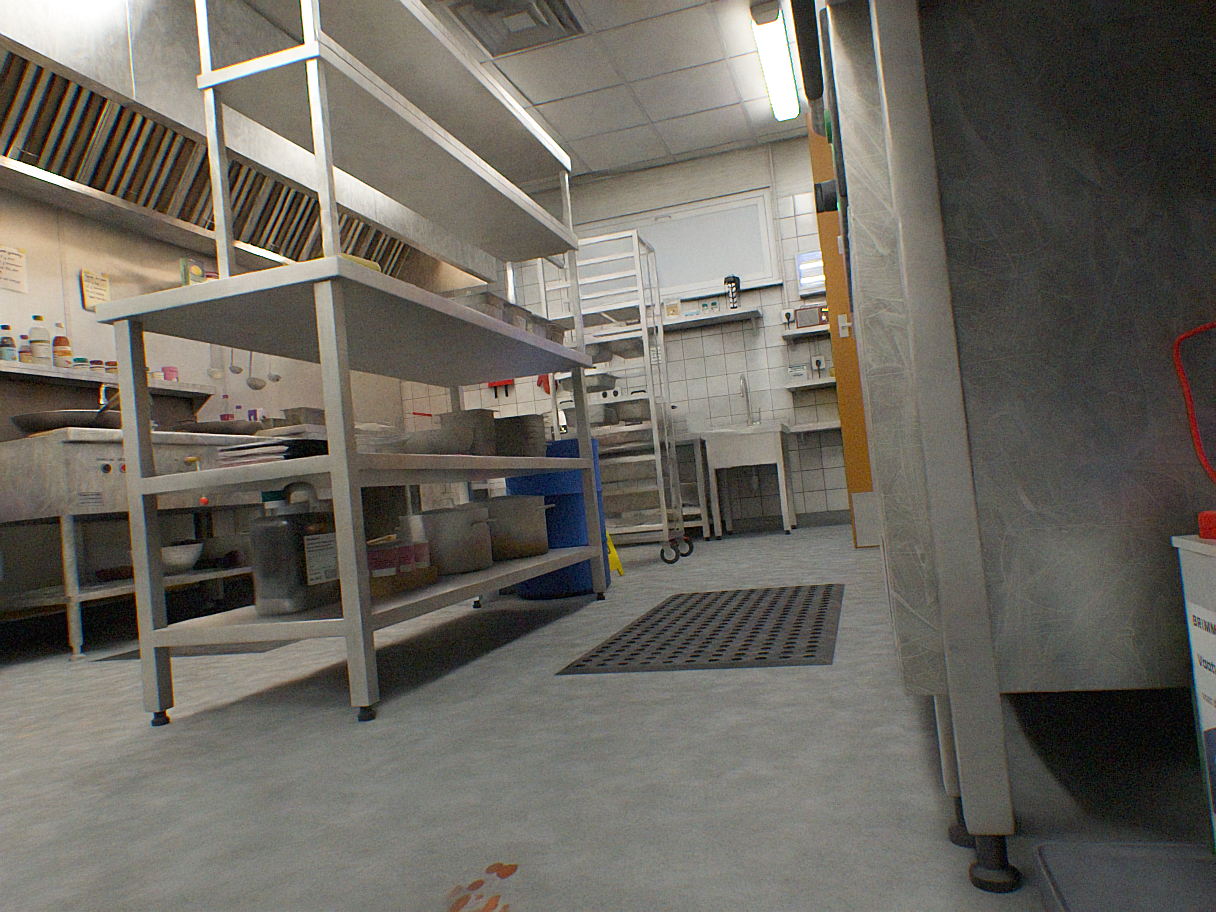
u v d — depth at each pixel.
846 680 1.567
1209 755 0.677
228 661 2.550
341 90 1.804
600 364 6.405
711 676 1.710
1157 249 0.780
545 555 2.855
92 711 1.999
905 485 0.842
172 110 3.292
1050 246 0.806
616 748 1.297
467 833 1.020
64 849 1.105
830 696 1.468
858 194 0.856
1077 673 0.797
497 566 2.580
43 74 3.535
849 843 0.887
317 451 1.891
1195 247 0.772
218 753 1.505
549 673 1.900
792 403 5.996
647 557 4.789
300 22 2.054
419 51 2.238
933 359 0.777
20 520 2.938
